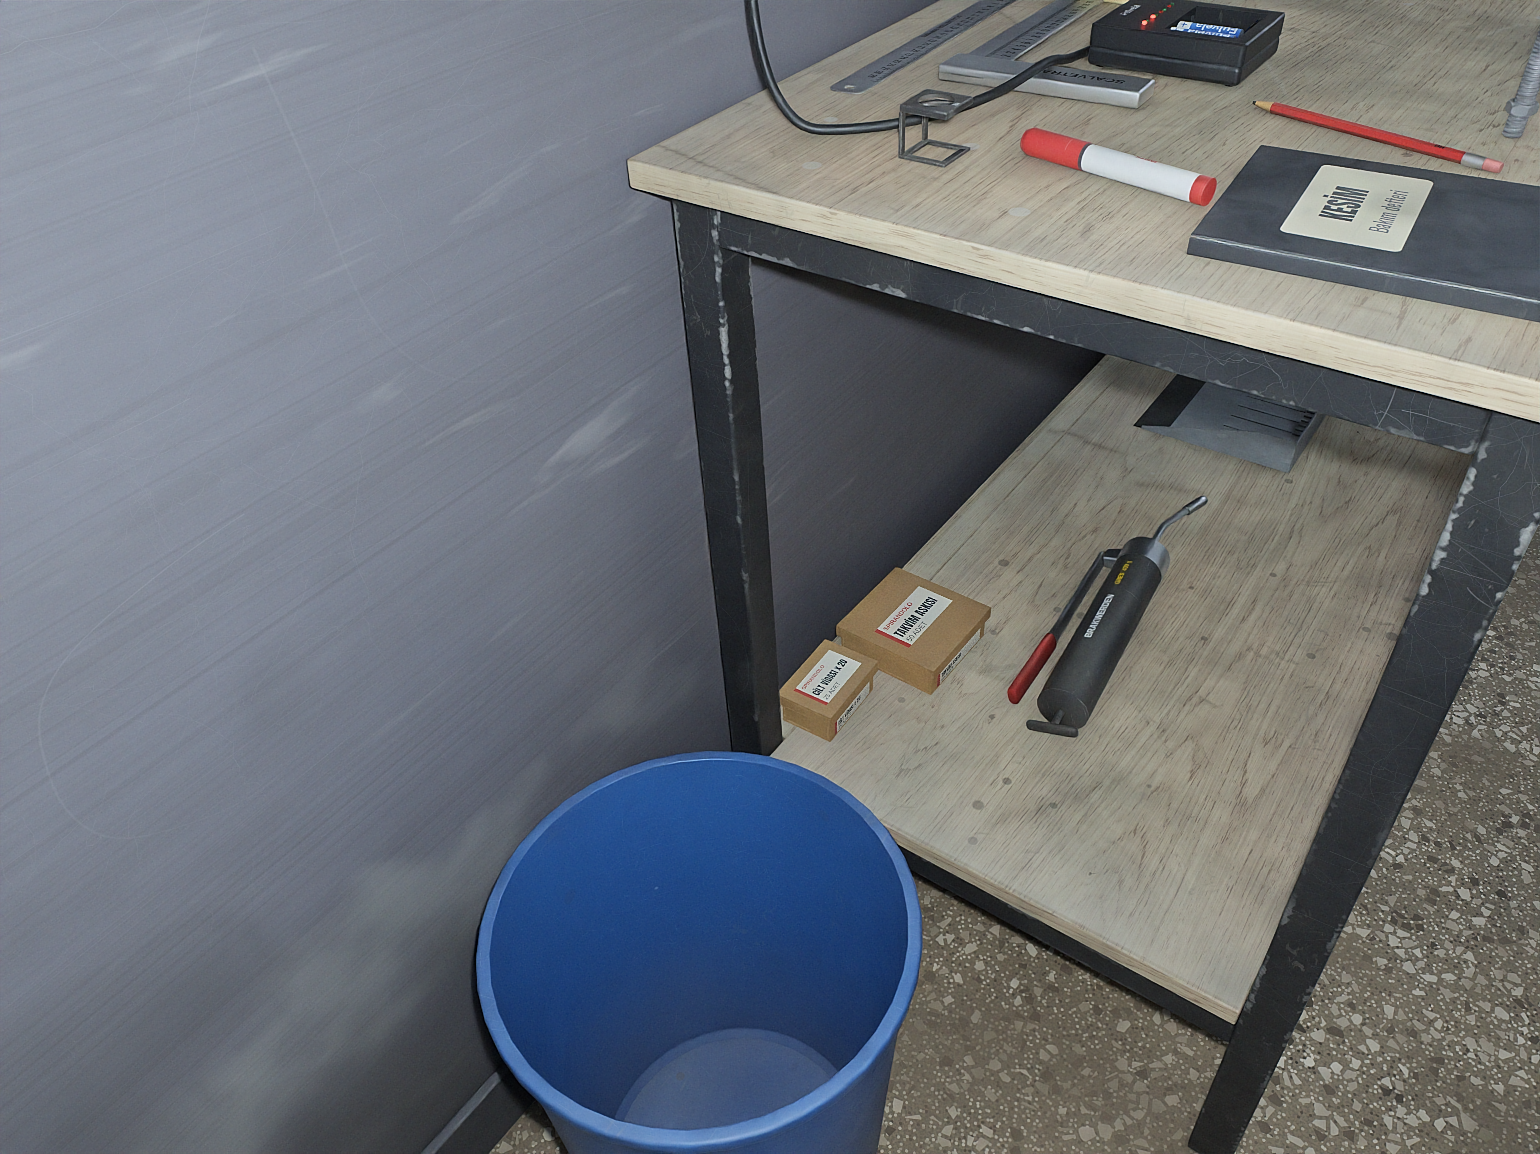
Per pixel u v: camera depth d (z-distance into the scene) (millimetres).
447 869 964
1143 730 1217
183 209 591
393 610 809
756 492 1007
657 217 888
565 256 823
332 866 851
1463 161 732
